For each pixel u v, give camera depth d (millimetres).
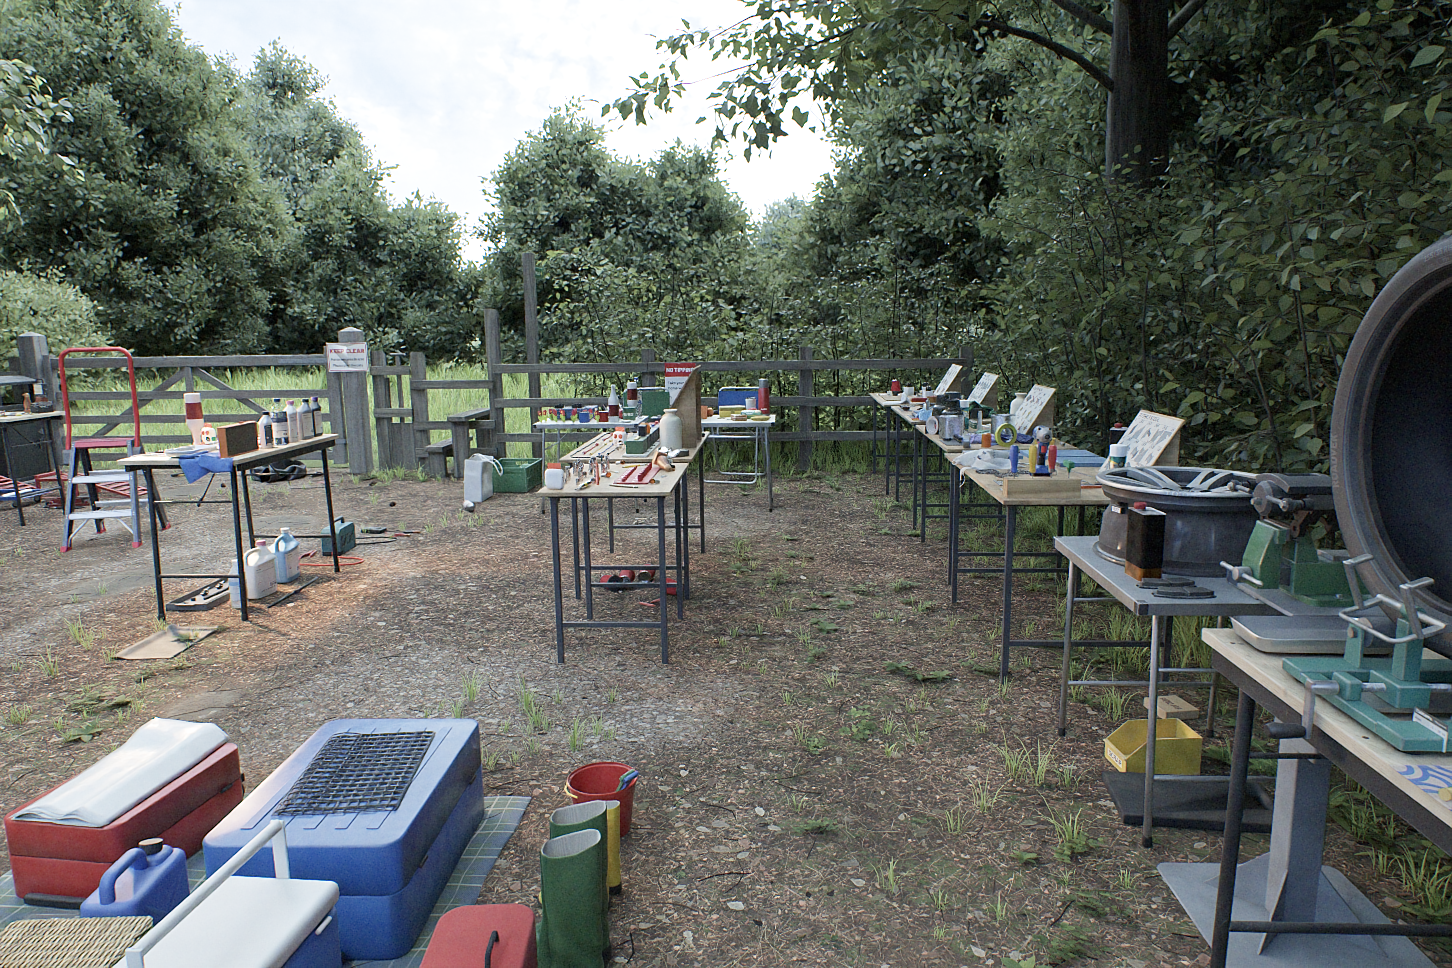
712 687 3768
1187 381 5304
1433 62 8871
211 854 2129
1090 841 2572
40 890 2406
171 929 1565
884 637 4340
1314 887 2206
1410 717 1442
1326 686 1451
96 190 19770
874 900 2367
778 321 24944
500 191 23500
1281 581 2105
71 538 6380
